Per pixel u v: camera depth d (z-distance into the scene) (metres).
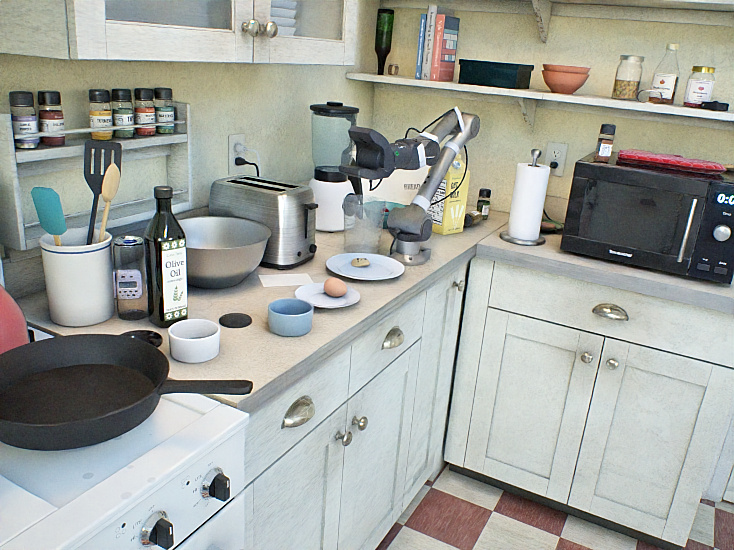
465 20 2.247
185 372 1.069
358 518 1.663
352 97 2.346
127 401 0.913
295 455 1.251
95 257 1.170
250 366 1.107
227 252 1.349
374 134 1.407
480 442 2.158
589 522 2.132
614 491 1.983
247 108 1.835
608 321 1.839
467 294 2.030
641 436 1.894
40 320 1.212
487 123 2.312
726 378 1.727
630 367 1.853
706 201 1.678
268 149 1.968
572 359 1.931
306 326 1.237
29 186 1.285
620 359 1.852
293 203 1.537
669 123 2.032
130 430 0.852
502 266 1.947
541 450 2.065
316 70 2.100
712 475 2.254
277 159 2.021
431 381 1.954
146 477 0.817
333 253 1.741
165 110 1.482
